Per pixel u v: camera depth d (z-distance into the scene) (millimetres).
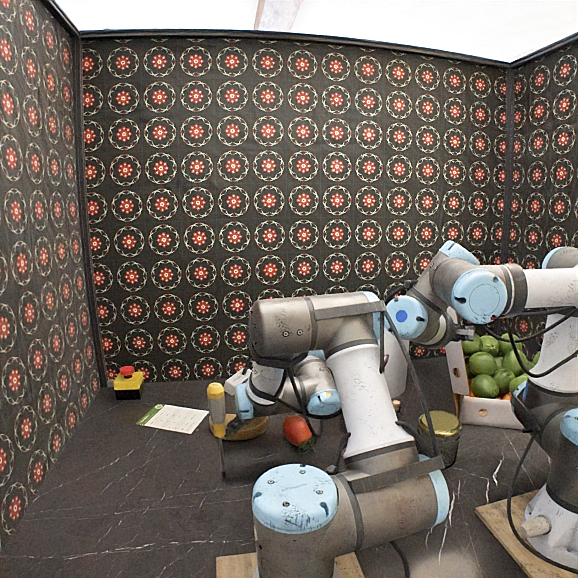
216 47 935
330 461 745
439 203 1146
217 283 1069
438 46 2975
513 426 814
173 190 994
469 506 596
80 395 881
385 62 1025
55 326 772
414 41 2907
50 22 718
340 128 1043
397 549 389
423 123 1084
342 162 1064
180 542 535
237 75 961
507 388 855
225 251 1055
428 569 481
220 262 1058
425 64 1047
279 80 984
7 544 499
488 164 1152
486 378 848
